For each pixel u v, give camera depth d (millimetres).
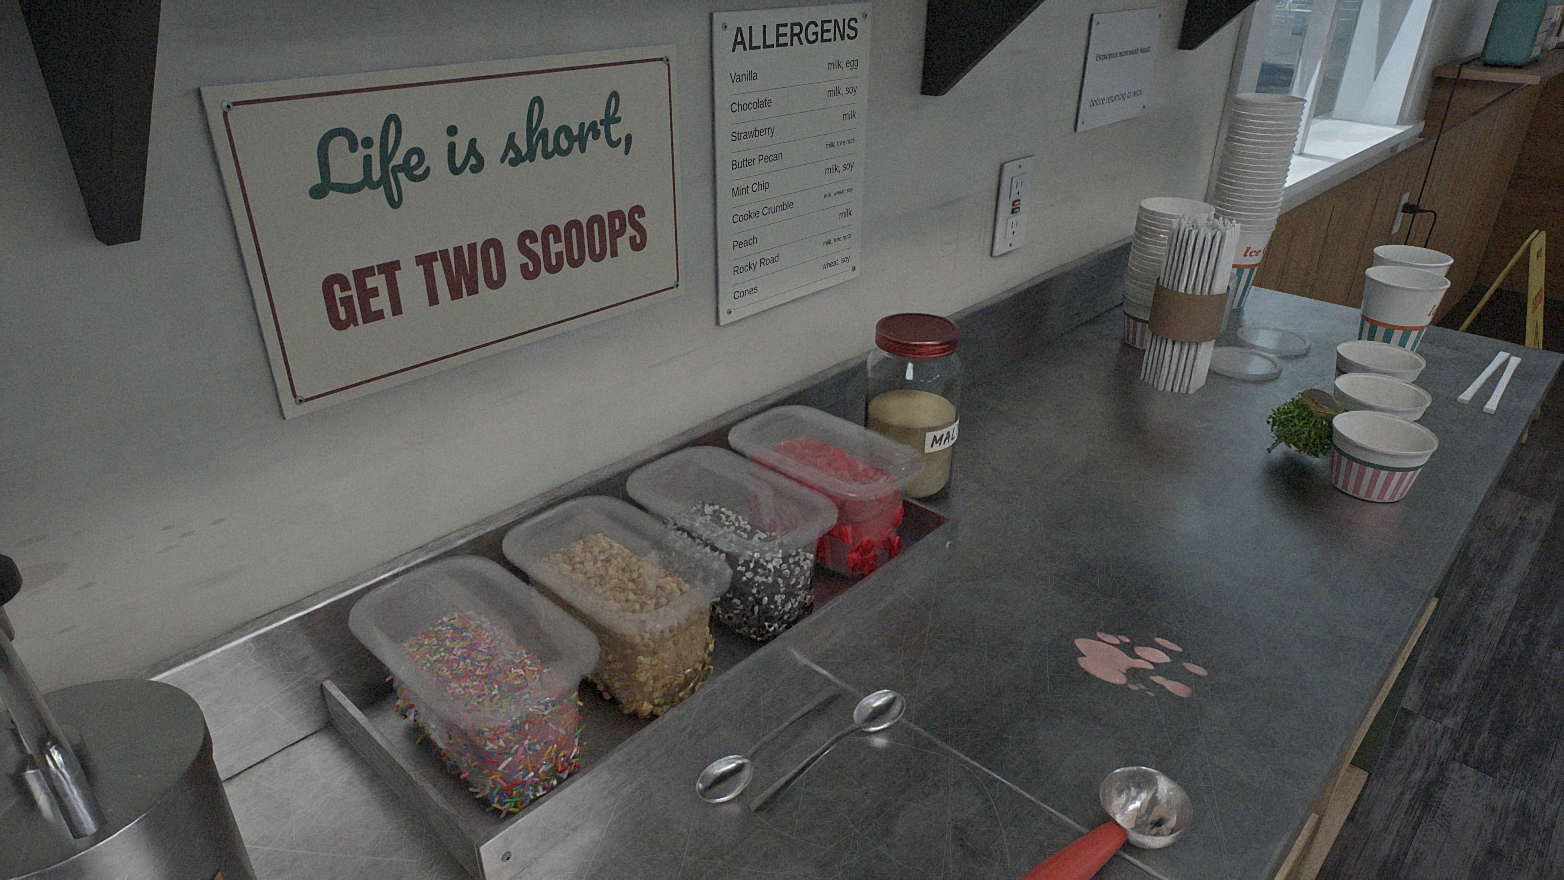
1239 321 1444
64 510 545
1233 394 1215
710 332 882
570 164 709
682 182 799
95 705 498
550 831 600
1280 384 1243
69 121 469
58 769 355
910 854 605
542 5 658
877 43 921
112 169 450
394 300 643
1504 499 2797
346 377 636
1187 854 607
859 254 998
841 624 782
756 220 871
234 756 651
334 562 679
